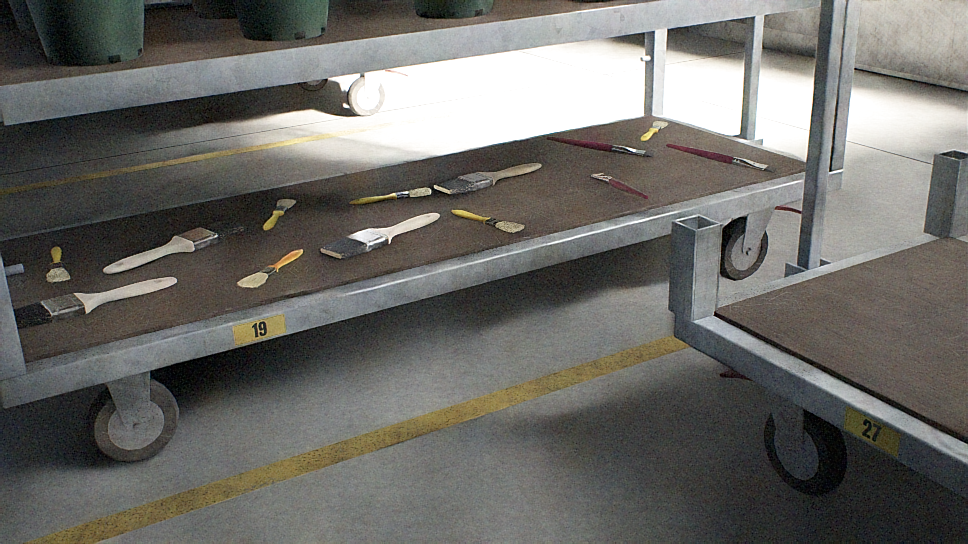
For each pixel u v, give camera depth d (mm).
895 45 3522
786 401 1345
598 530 1318
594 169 2031
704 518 1335
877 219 2318
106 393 1442
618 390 1646
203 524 1354
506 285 2041
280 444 1528
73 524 1363
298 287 1539
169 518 1367
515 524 1335
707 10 1706
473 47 1504
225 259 1650
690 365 1715
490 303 1965
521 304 1956
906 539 1284
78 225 1837
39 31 1334
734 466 1441
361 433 1550
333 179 2021
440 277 1602
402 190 1945
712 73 3737
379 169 2073
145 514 1377
